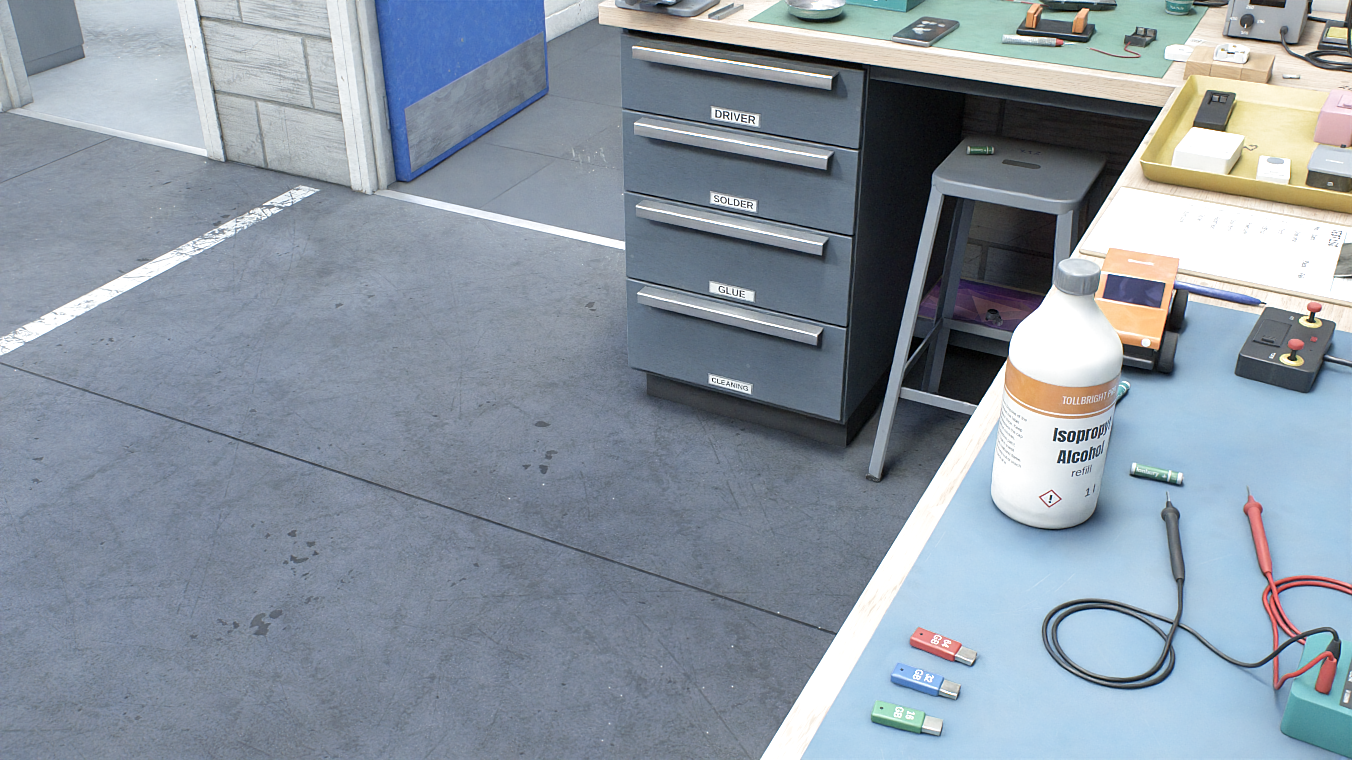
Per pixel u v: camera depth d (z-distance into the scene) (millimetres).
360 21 3816
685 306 2769
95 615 2417
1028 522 1136
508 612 2421
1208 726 946
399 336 3298
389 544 2591
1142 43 2291
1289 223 1670
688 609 2428
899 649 1012
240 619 2407
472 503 2705
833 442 2883
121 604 2443
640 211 2712
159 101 4759
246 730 2177
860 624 1039
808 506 2696
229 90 4136
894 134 2633
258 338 3290
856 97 2424
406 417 2981
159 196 4037
